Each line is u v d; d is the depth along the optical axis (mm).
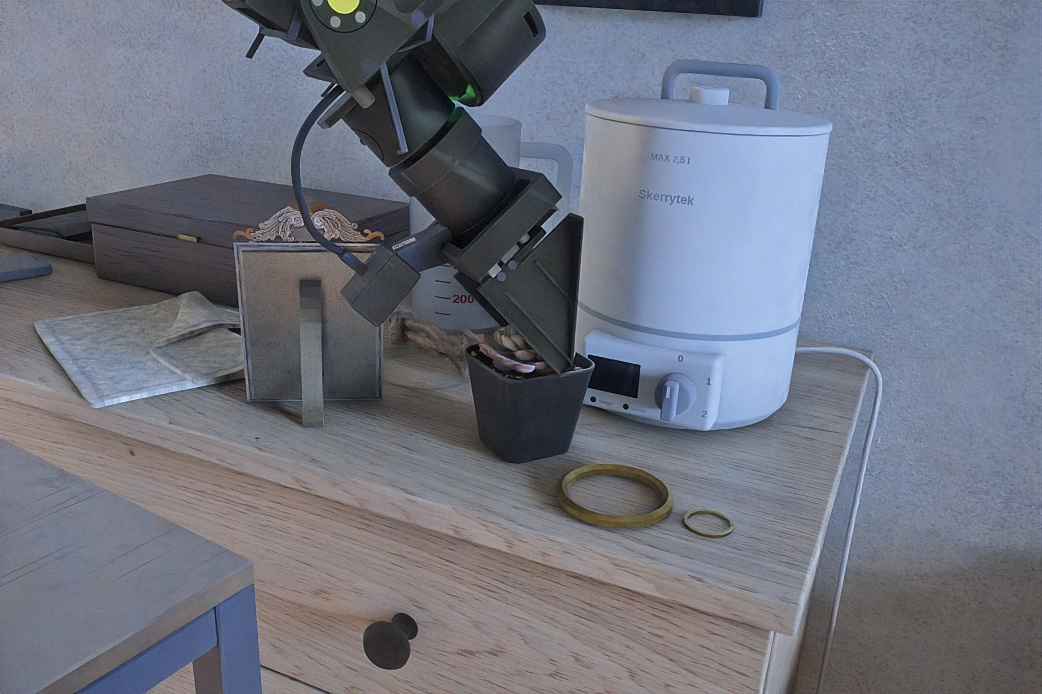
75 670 438
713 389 627
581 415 685
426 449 619
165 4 1106
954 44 774
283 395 672
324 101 499
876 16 793
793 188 611
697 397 632
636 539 526
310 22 464
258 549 651
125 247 909
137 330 790
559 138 948
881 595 950
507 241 534
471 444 630
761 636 502
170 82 1139
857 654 981
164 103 1153
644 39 882
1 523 550
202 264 872
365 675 644
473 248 528
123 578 506
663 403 617
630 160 613
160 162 1185
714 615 511
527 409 582
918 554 921
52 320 803
